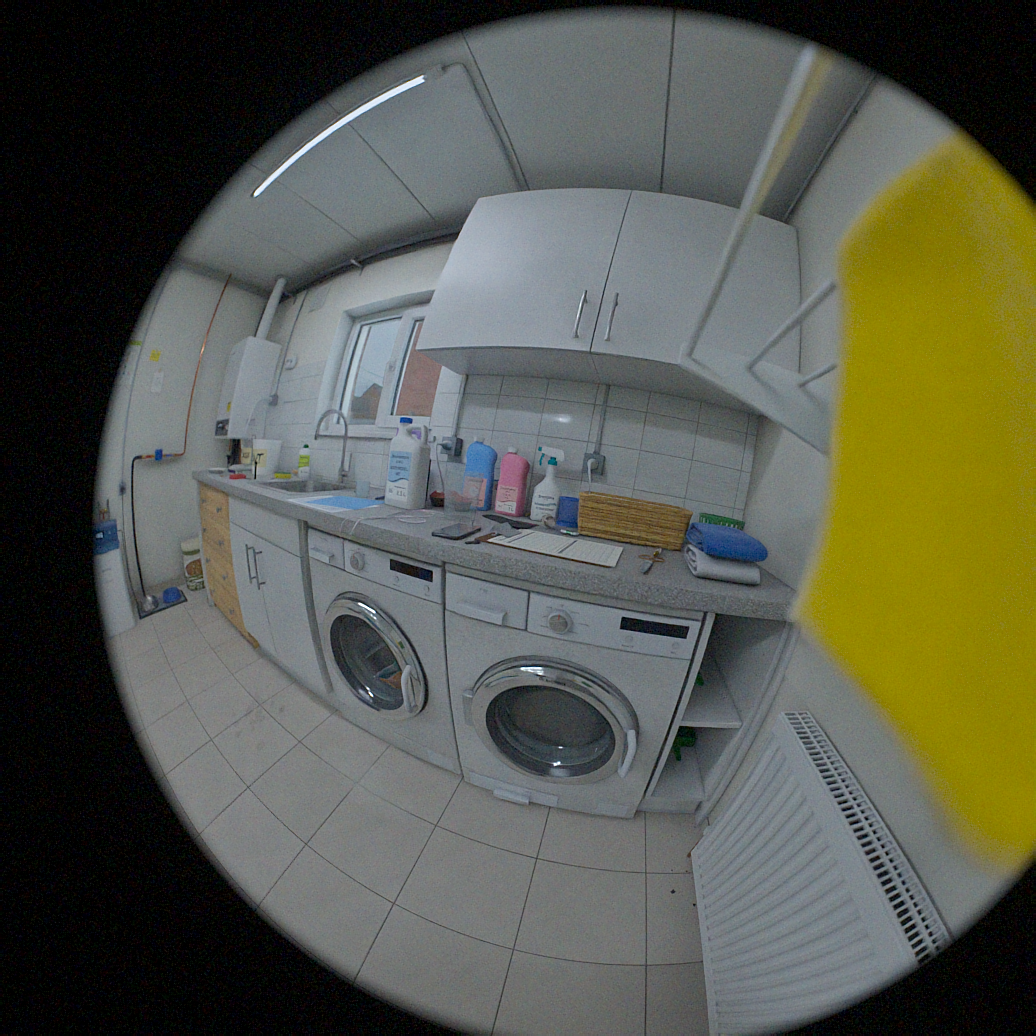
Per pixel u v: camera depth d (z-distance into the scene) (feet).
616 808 2.550
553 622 2.124
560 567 1.974
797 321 0.746
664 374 3.031
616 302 2.491
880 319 0.314
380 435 3.896
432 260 3.460
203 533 2.444
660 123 1.426
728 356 1.240
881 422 0.335
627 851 2.162
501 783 2.530
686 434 3.837
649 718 2.318
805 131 0.985
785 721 1.528
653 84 0.828
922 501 0.265
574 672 2.177
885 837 0.583
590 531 3.145
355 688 2.418
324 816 1.293
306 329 3.627
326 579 2.350
